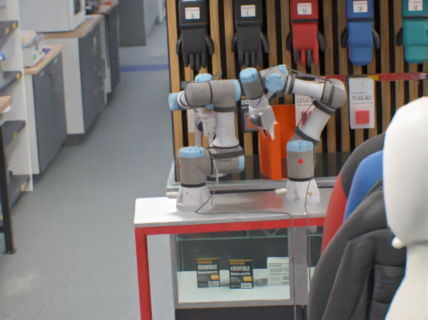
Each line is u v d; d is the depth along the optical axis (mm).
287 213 4160
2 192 7099
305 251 4563
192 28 4663
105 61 11545
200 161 4230
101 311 6162
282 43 4855
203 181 4254
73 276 6716
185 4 4642
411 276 2146
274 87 4205
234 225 4163
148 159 9315
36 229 7633
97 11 11065
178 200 4278
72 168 9152
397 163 2090
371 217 2756
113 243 7276
